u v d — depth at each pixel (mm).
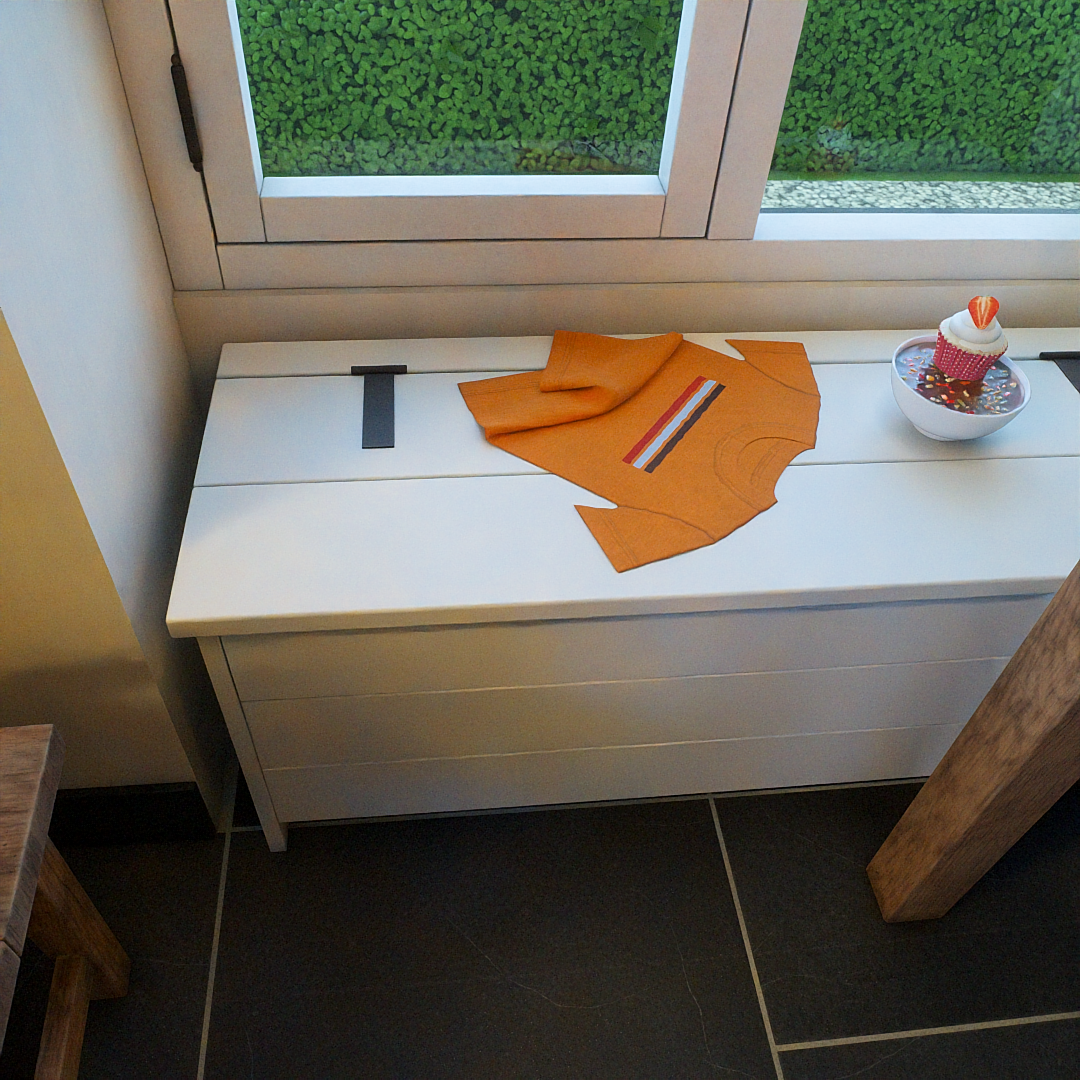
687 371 1051
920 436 995
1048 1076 992
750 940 1081
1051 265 1137
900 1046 1008
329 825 1156
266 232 1008
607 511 893
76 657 880
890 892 1080
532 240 1050
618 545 863
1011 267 1134
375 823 1160
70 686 911
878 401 1033
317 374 1025
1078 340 1137
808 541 880
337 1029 996
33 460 707
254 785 1014
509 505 895
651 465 940
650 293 1098
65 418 717
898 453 974
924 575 857
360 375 1024
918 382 960
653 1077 978
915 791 1223
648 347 1059
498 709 954
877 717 1042
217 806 1148
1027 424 1018
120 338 856
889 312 1150
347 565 834
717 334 1108
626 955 1064
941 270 1128
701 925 1091
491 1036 999
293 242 1025
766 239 1077
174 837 1122
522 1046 993
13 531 757
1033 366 1094
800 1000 1037
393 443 946
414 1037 995
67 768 1014
